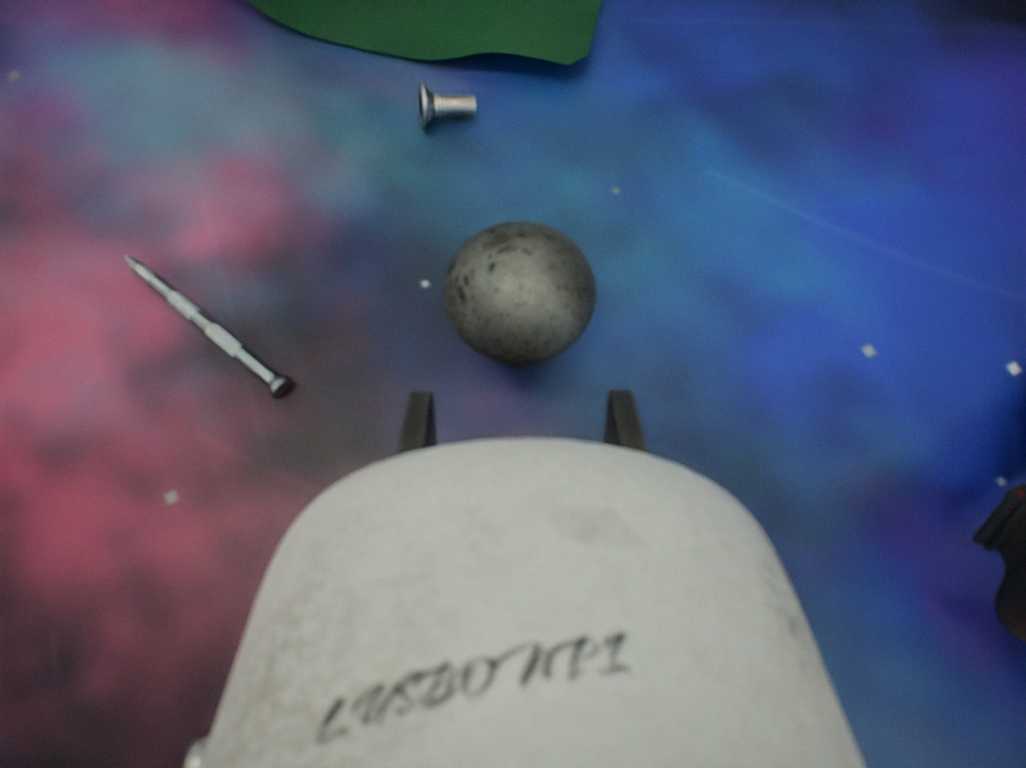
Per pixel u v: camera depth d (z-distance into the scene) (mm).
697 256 175
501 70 189
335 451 160
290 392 164
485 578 66
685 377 166
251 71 188
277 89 187
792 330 169
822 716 64
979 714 146
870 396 165
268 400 163
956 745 145
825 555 155
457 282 127
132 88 186
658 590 66
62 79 187
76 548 154
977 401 165
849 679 148
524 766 51
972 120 186
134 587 152
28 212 176
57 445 160
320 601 69
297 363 166
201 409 163
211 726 144
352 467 159
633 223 177
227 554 154
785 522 157
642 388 165
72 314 169
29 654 148
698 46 192
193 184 179
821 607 152
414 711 56
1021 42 194
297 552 79
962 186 181
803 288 173
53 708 145
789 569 154
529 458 80
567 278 124
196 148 182
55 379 164
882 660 149
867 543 156
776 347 168
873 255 175
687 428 163
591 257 174
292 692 62
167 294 166
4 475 158
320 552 76
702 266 174
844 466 161
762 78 189
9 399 163
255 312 169
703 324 170
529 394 164
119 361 166
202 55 190
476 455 81
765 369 167
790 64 191
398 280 172
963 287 173
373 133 183
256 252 174
